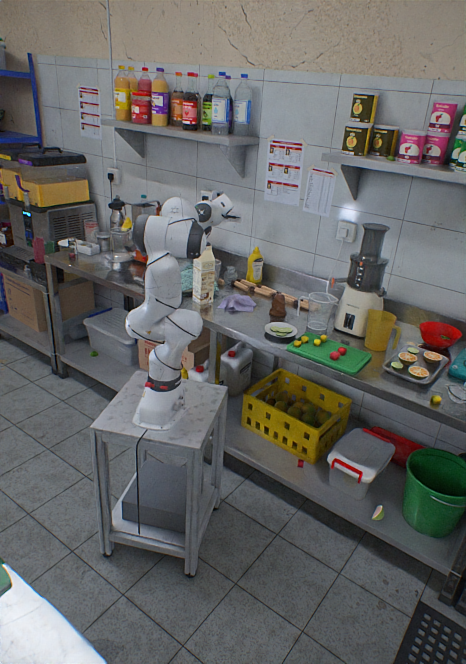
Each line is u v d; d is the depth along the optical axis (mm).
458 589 1924
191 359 2636
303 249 2469
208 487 2110
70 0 2846
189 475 1646
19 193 3028
